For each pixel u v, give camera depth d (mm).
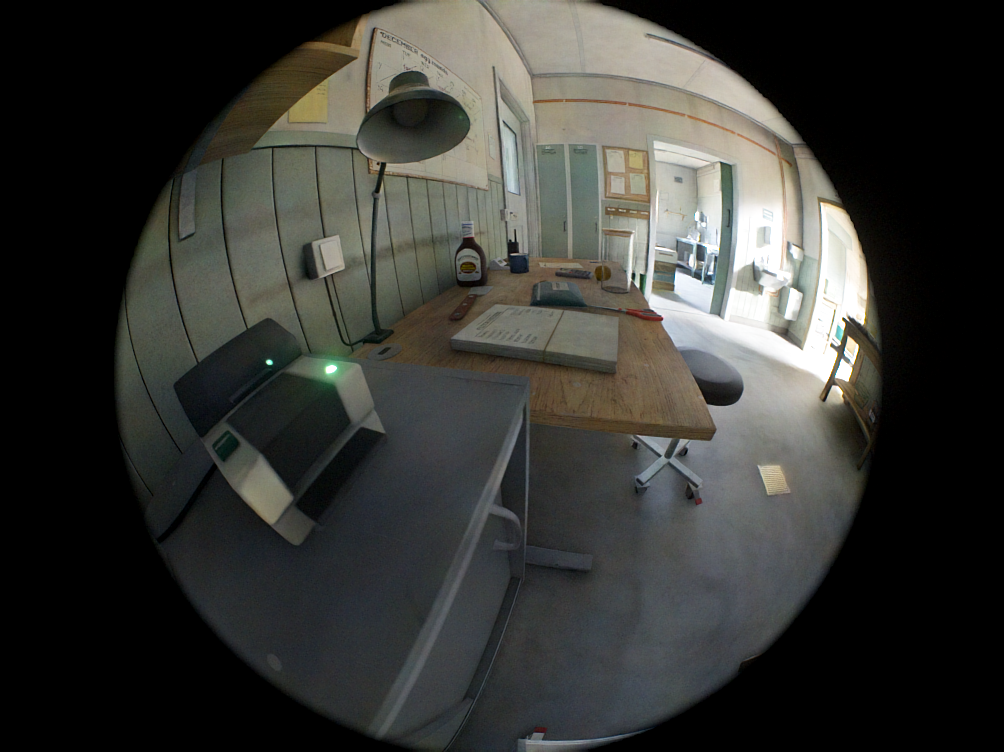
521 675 412
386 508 156
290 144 240
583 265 1242
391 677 60
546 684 374
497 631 508
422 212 705
